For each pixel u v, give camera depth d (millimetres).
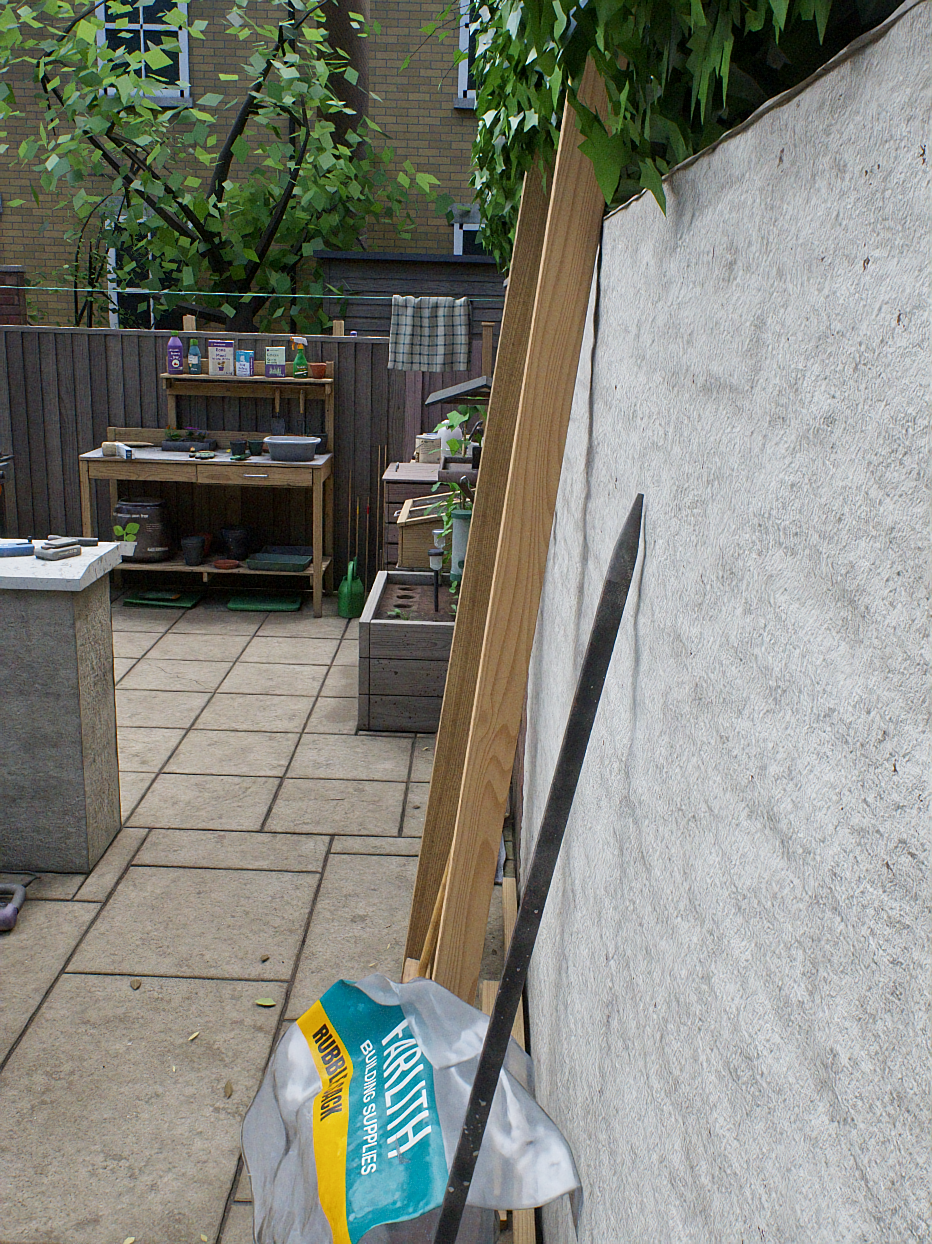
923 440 449
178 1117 2509
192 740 4630
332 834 3863
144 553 6524
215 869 3608
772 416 682
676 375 1023
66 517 6927
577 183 1659
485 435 2677
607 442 1527
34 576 3281
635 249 1320
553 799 1245
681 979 886
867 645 499
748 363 737
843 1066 512
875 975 483
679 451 981
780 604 637
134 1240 2178
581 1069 1569
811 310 601
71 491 6882
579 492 1915
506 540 1795
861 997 507
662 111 1254
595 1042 1460
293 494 6865
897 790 456
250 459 6336
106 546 3585
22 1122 2479
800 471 625
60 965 3056
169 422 6715
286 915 3343
